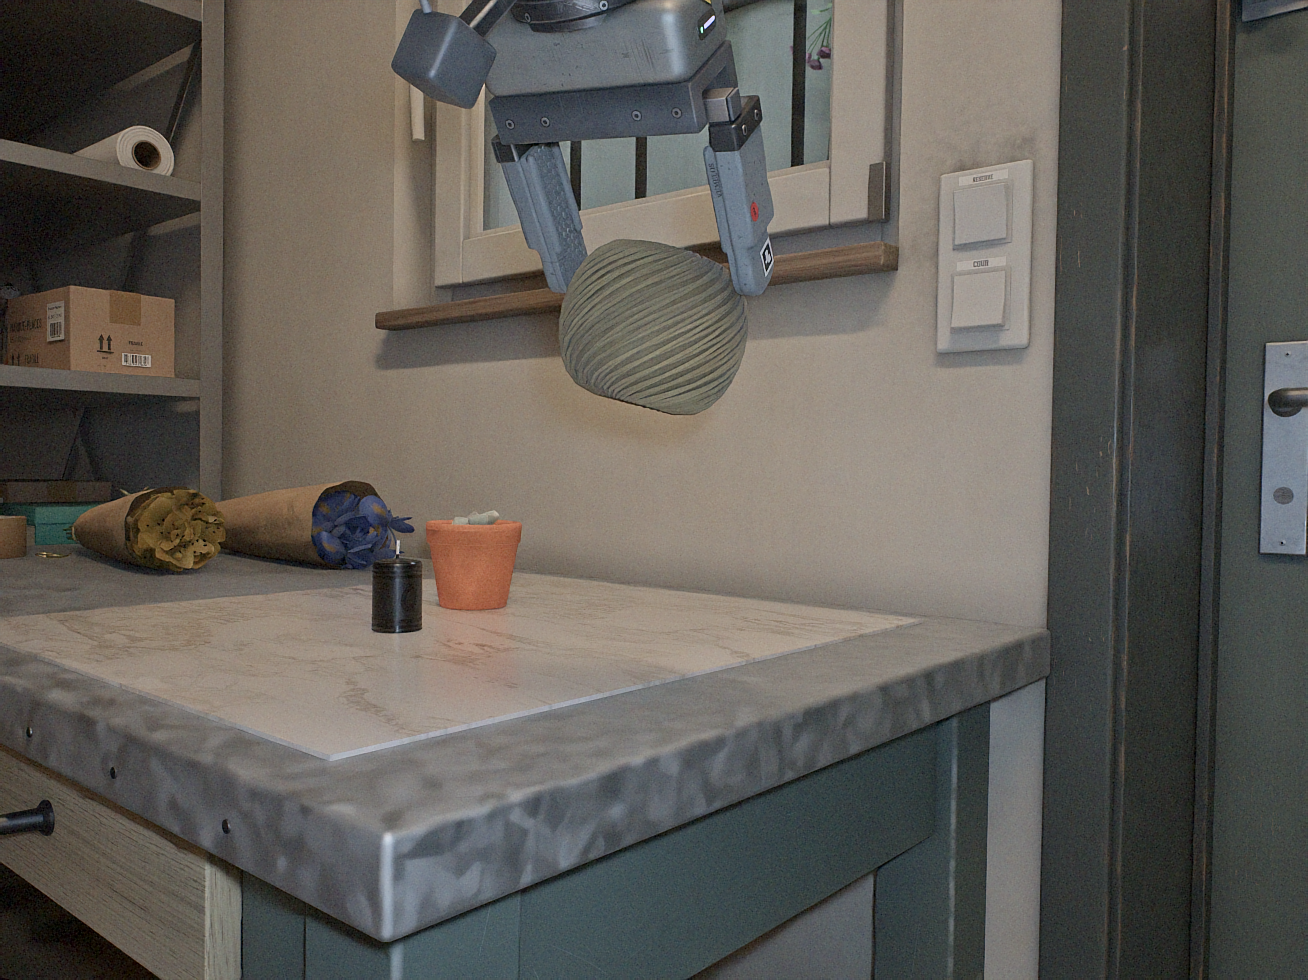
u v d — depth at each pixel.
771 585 1.010
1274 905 0.956
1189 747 0.955
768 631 0.764
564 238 0.502
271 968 0.479
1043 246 0.837
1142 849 0.846
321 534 1.157
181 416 1.804
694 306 0.460
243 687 0.549
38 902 1.961
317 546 1.183
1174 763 0.915
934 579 0.900
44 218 1.772
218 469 1.668
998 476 0.863
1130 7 0.782
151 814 0.454
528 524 1.234
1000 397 0.861
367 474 1.446
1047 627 0.824
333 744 0.442
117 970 1.397
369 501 1.193
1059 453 0.816
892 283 0.924
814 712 0.546
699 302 0.461
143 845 0.528
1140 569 0.820
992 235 0.851
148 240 1.881
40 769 0.617
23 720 0.553
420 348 1.366
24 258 2.134
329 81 1.499
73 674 0.588
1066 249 0.812
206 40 1.634
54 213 1.735
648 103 0.413
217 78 1.650
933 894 0.780
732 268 0.462
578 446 1.179
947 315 0.882
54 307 1.577
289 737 0.452
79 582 1.020
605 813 0.424
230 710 0.499
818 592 0.976
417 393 1.371
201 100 1.632
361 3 1.446
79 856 0.581
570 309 0.478
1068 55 0.809
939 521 0.897
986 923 0.873
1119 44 0.785
